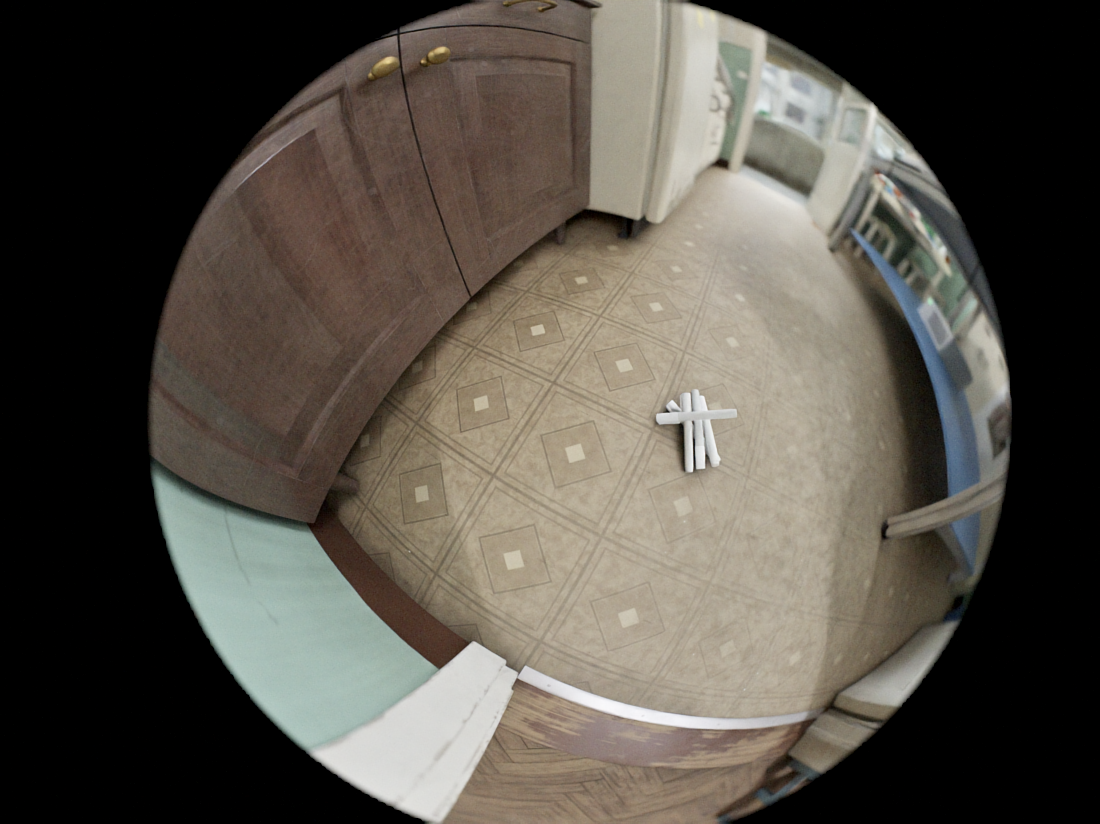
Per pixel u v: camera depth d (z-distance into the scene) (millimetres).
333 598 183
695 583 345
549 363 509
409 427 455
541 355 517
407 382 497
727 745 168
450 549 368
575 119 321
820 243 944
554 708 253
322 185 99
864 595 271
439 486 410
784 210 1126
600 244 694
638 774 156
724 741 177
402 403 476
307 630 103
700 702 243
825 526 361
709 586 341
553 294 592
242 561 80
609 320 556
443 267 331
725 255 704
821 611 285
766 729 167
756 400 477
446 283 355
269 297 115
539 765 177
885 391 501
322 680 63
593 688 273
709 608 325
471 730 121
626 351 521
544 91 211
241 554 85
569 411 467
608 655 300
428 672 183
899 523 276
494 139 239
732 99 773
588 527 387
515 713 244
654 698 258
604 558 367
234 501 109
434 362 516
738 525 380
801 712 162
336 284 192
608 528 386
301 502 228
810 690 192
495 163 278
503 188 330
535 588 347
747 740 162
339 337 229
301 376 195
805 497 390
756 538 368
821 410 468
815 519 370
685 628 314
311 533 255
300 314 164
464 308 582
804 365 520
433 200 241
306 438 229
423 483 412
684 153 450
